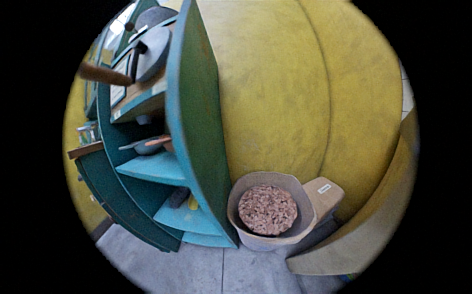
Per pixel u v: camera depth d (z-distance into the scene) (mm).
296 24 208
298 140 455
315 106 400
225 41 277
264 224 214
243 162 472
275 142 450
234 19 215
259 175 470
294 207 258
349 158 286
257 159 471
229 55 309
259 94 378
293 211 241
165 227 222
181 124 89
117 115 95
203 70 150
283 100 389
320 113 413
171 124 86
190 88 105
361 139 206
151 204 214
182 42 56
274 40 277
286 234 282
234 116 403
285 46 288
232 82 356
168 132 392
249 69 339
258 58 319
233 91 369
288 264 142
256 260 215
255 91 374
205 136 173
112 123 102
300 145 465
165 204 284
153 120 315
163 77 100
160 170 130
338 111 343
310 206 196
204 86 167
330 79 323
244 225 479
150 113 197
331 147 440
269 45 290
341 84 259
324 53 261
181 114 88
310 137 455
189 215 258
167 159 187
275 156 473
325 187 328
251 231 426
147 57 63
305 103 395
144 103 113
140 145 172
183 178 113
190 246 276
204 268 154
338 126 364
